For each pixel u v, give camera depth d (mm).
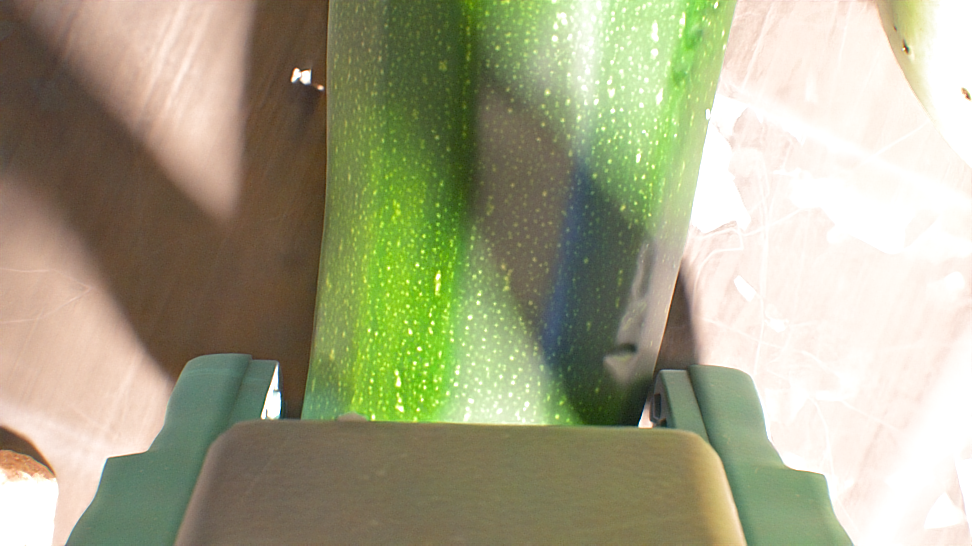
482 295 218
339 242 228
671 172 225
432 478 120
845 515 255
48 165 259
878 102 258
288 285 258
